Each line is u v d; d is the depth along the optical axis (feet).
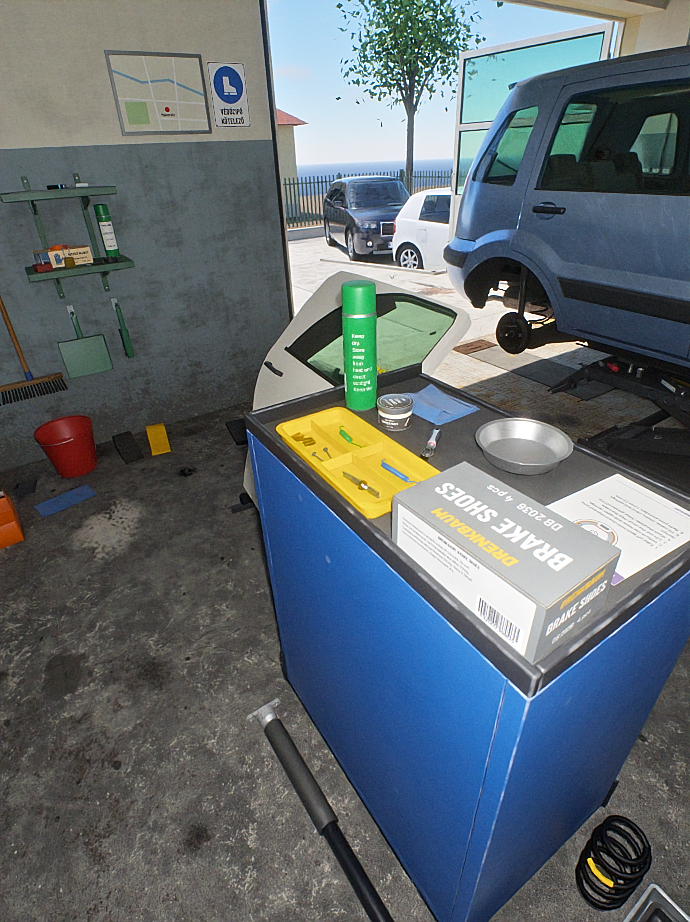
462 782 2.082
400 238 29.565
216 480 8.248
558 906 3.407
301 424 2.985
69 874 3.667
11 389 8.087
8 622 5.795
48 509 7.702
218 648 5.386
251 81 8.299
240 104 8.352
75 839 3.865
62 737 4.593
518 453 2.640
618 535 2.116
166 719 4.708
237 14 7.781
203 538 6.982
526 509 1.855
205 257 9.125
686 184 10.035
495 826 1.983
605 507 2.284
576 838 3.749
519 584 1.536
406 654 2.155
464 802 2.128
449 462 2.673
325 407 3.321
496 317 15.668
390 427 2.984
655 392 7.166
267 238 9.604
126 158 7.812
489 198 8.598
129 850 3.794
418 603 1.916
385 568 2.064
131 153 7.820
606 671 1.880
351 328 2.957
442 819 2.402
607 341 7.468
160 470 8.585
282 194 10.478
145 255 8.563
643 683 2.390
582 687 1.786
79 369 8.541
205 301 9.470
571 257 7.548
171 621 5.731
